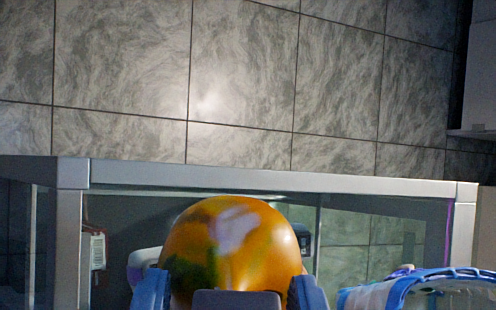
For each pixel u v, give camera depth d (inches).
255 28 62.99
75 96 53.33
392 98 75.21
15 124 50.78
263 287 11.22
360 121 72.61
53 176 17.72
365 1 71.07
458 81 81.86
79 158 17.75
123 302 37.26
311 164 69.07
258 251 11.21
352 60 70.90
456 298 25.26
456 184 27.56
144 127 57.26
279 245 11.59
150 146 57.80
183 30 58.46
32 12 50.61
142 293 10.05
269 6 63.68
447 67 80.32
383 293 20.49
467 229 28.31
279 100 65.65
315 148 69.16
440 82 79.86
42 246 34.15
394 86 75.19
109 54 54.64
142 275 27.24
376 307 20.54
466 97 77.64
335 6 68.64
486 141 86.63
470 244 28.55
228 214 11.52
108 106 55.09
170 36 57.77
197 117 60.29
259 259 11.18
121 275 37.00
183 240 11.50
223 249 10.92
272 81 64.88
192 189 30.06
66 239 17.78
